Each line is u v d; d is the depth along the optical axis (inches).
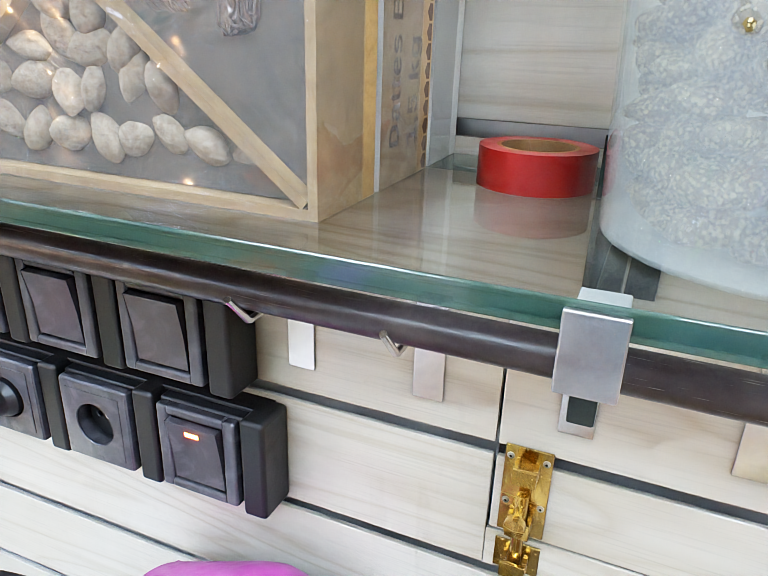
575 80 13.43
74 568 27.99
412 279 7.52
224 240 8.44
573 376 7.00
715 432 14.80
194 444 19.76
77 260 17.40
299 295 14.98
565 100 13.64
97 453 21.86
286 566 19.82
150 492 24.04
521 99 13.98
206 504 22.99
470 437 18.04
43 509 27.36
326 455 19.87
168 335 18.71
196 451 19.91
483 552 18.72
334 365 18.54
